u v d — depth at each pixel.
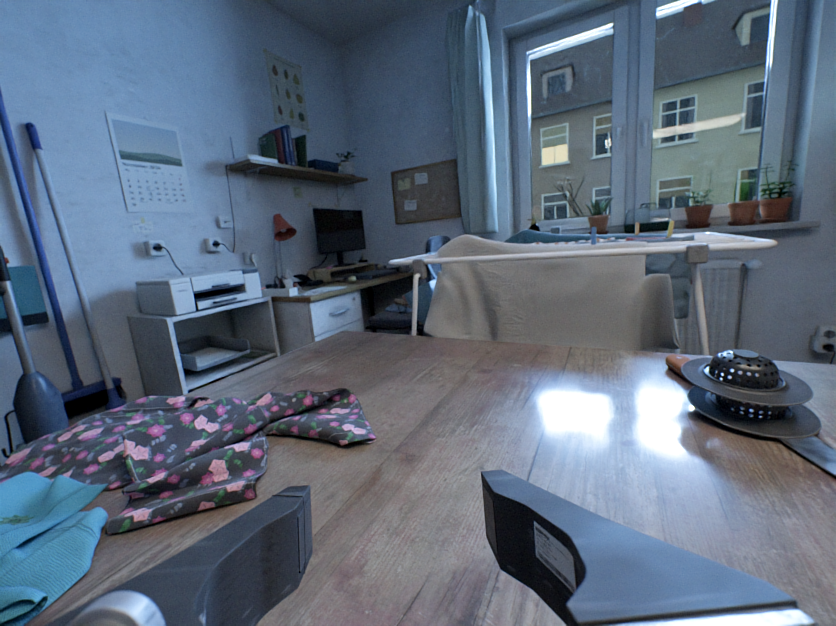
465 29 2.053
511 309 0.924
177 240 1.766
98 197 1.492
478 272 0.958
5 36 1.253
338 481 0.365
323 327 1.827
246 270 1.705
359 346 0.835
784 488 0.303
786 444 0.359
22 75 1.292
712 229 1.780
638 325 0.800
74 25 1.413
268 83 2.204
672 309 0.741
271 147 2.097
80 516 0.336
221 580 0.091
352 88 2.762
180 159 1.765
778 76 1.719
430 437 0.430
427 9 2.355
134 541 0.309
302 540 0.123
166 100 1.709
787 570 0.234
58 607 0.254
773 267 1.767
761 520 0.274
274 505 0.122
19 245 1.296
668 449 0.368
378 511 0.319
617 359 0.619
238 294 1.661
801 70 1.692
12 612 0.239
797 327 1.767
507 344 0.754
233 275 1.647
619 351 0.656
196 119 1.833
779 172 1.786
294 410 0.504
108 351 1.533
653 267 0.868
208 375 1.592
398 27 2.479
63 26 1.385
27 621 0.243
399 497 0.334
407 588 0.246
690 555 0.080
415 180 2.640
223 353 1.715
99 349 1.411
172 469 0.368
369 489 0.349
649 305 0.790
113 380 1.498
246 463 0.392
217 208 1.940
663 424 0.413
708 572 0.074
